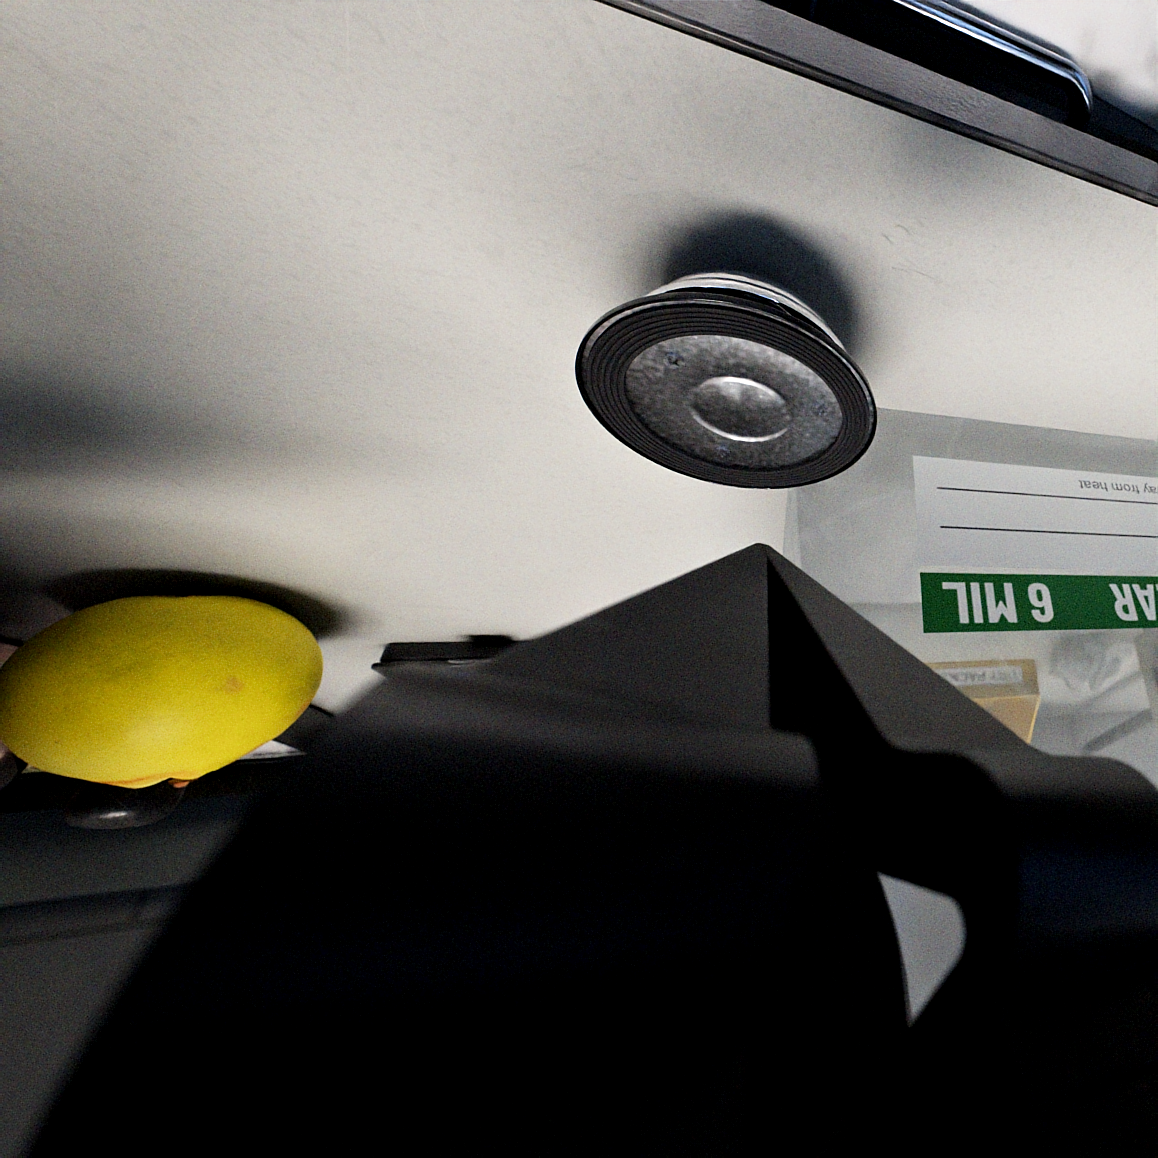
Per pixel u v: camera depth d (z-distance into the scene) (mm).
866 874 70
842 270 205
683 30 145
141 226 160
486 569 322
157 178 152
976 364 252
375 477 252
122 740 254
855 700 57
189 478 236
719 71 152
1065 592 242
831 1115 54
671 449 193
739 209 182
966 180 185
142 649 258
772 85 156
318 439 230
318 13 131
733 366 170
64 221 157
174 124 143
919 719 58
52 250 162
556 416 239
